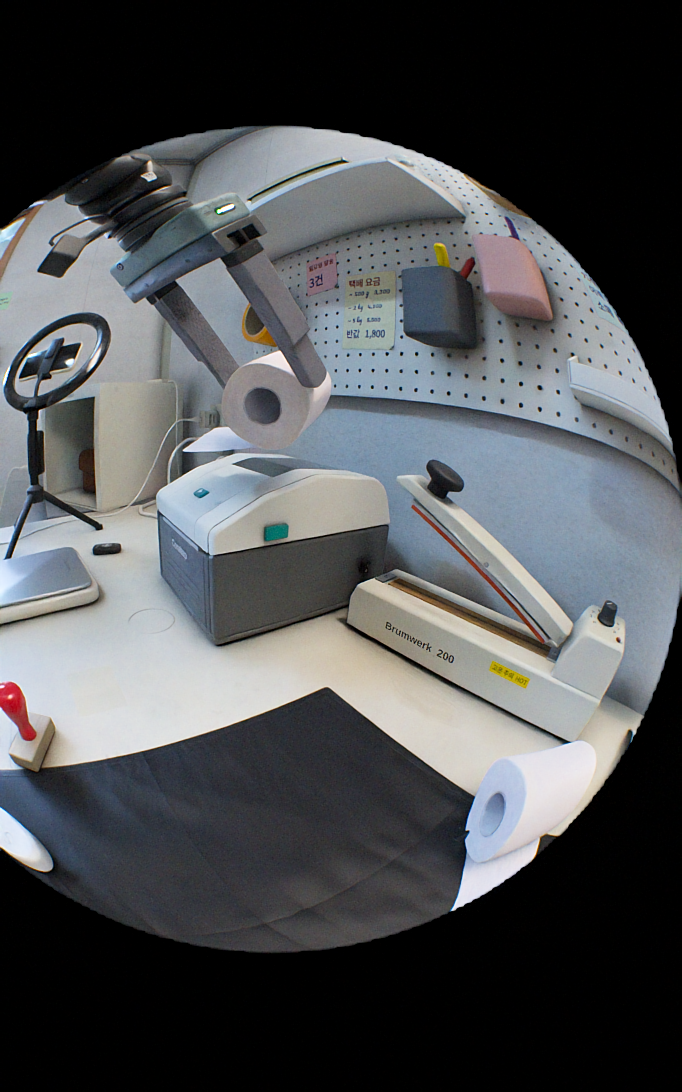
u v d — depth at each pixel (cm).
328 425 60.6
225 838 17.1
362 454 55.8
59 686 28.8
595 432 24.3
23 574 43.7
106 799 18.4
